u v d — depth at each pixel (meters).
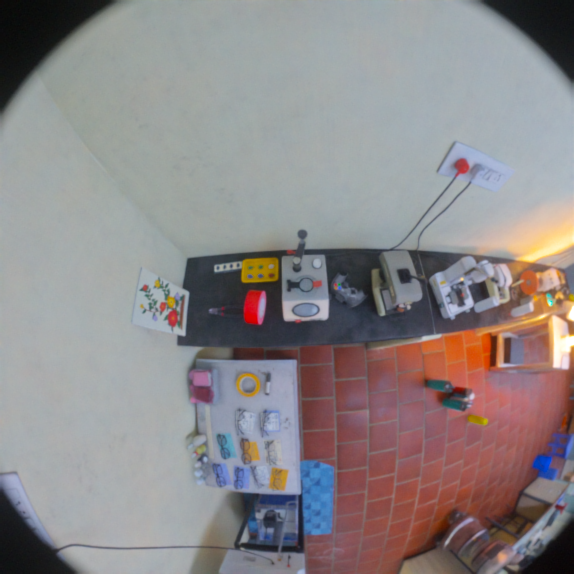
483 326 0.783
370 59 0.185
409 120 0.306
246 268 0.873
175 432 0.654
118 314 0.464
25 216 0.131
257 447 0.791
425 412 1.375
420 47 0.127
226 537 0.697
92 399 0.313
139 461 0.403
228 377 0.890
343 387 1.469
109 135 0.248
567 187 0.230
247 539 0.969
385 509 1.104
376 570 0.770
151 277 0.618
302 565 0.396
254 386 0.878
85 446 0.234
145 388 0.544
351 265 0.876
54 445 0.145
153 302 0.624
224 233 0.748
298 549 0.516
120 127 0.244
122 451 0.353
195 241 0.778
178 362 0.785
